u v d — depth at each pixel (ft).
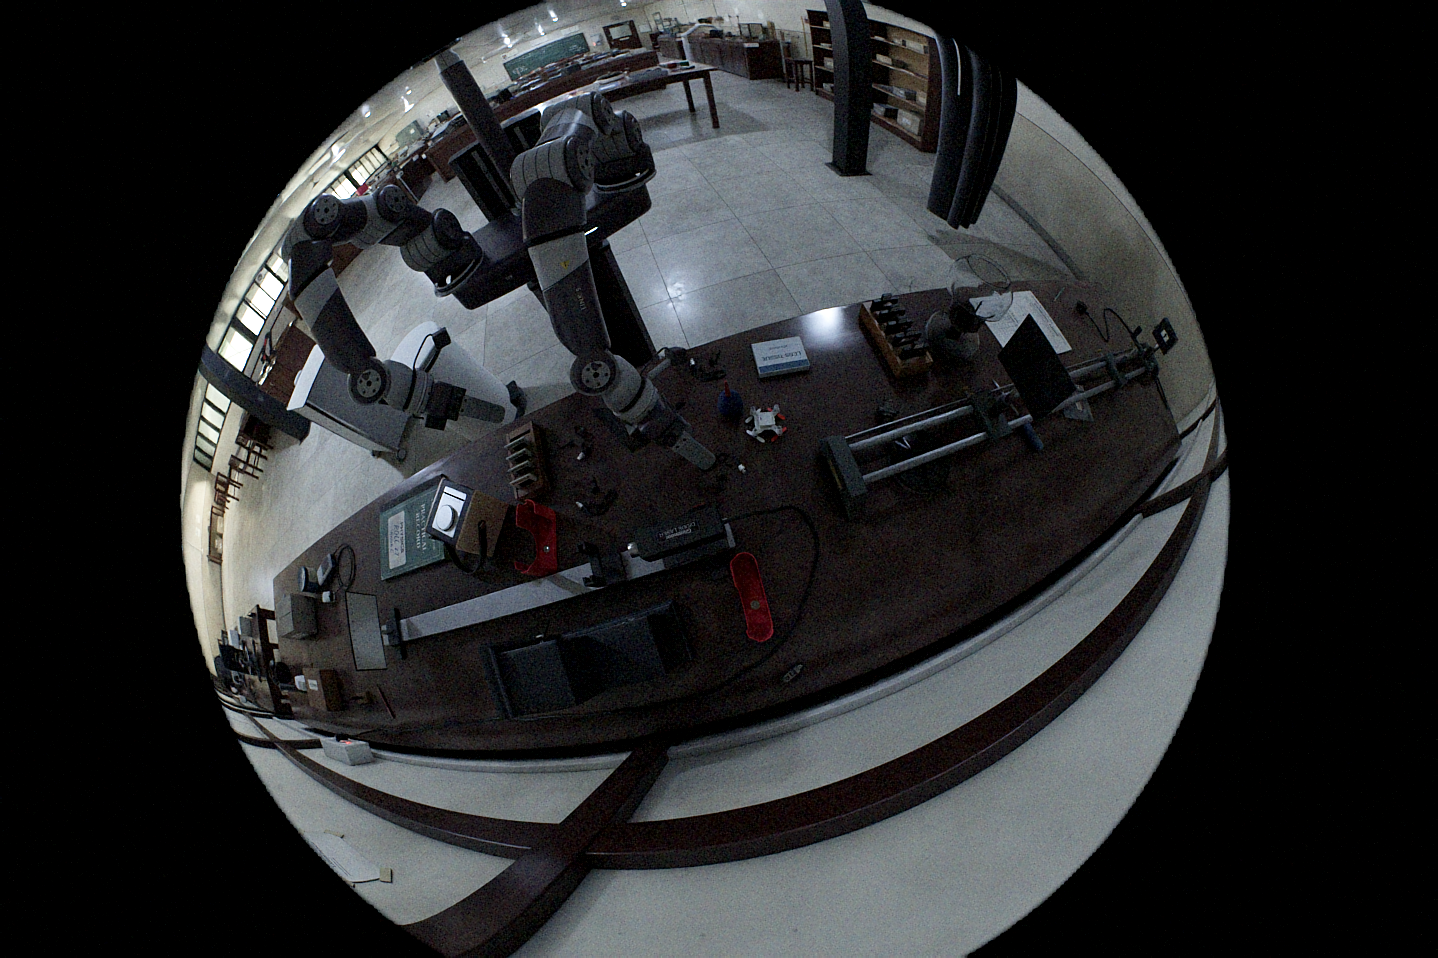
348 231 0.799
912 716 1.232
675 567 2.122
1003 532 1.859
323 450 7.340
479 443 2.574
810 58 7.923
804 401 2.259
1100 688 0.560
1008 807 0.433
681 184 7.311
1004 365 1.519
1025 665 1.075
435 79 7.565
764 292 5.926
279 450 8.556
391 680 2.205
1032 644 1.211
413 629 2.182
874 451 2.115
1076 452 1.861
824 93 8.608
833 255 5.986
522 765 1.745
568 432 2.455
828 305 5.683
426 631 2.161
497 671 1.372
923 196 6.305
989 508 1.912
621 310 3.521
